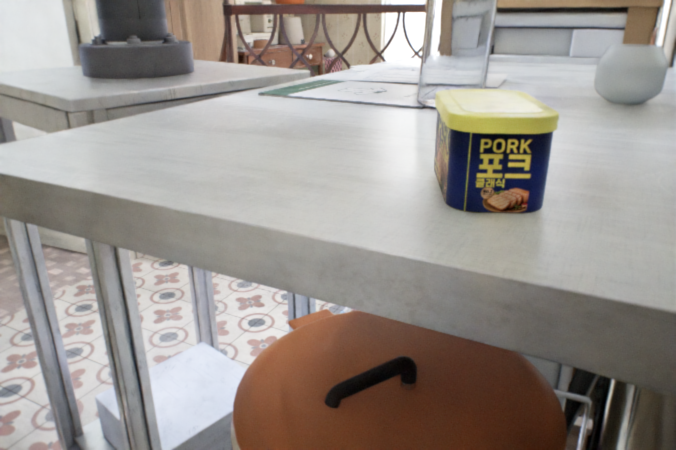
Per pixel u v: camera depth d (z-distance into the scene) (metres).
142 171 0.350
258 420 0.509
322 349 0.607
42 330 1.018
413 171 0.346
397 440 0.478
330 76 0.829
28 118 0.735
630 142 0.415
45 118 0.694
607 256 0.227
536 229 0.255
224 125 0.486
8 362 1.622
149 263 2.247
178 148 0.407
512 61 1.079
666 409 0.454
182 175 0.341
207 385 1.126
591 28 1.040
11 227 0.935
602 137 0.432
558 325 0.206
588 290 0.200
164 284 2.075
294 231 0.254
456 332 0.228
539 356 0.214
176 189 0.315
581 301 0.199
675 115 0.516
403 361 0.517
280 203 0.291
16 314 1.878
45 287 1.003
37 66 2.047
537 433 0.491
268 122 0.498
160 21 0.832
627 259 0.224
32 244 0.967
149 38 0.821
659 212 0.274
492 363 0.583
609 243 0.239
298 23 3.668
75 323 1.821
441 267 0.221
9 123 0.892
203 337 1.322
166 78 0.799
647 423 0.546
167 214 0.287
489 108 0.272
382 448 0.470
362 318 0.672
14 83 0.756
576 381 1.038
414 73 0.799
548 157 0.268
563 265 0.219
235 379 1.144
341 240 0.244
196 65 0.980
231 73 0.855
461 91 0.328
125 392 0.776
